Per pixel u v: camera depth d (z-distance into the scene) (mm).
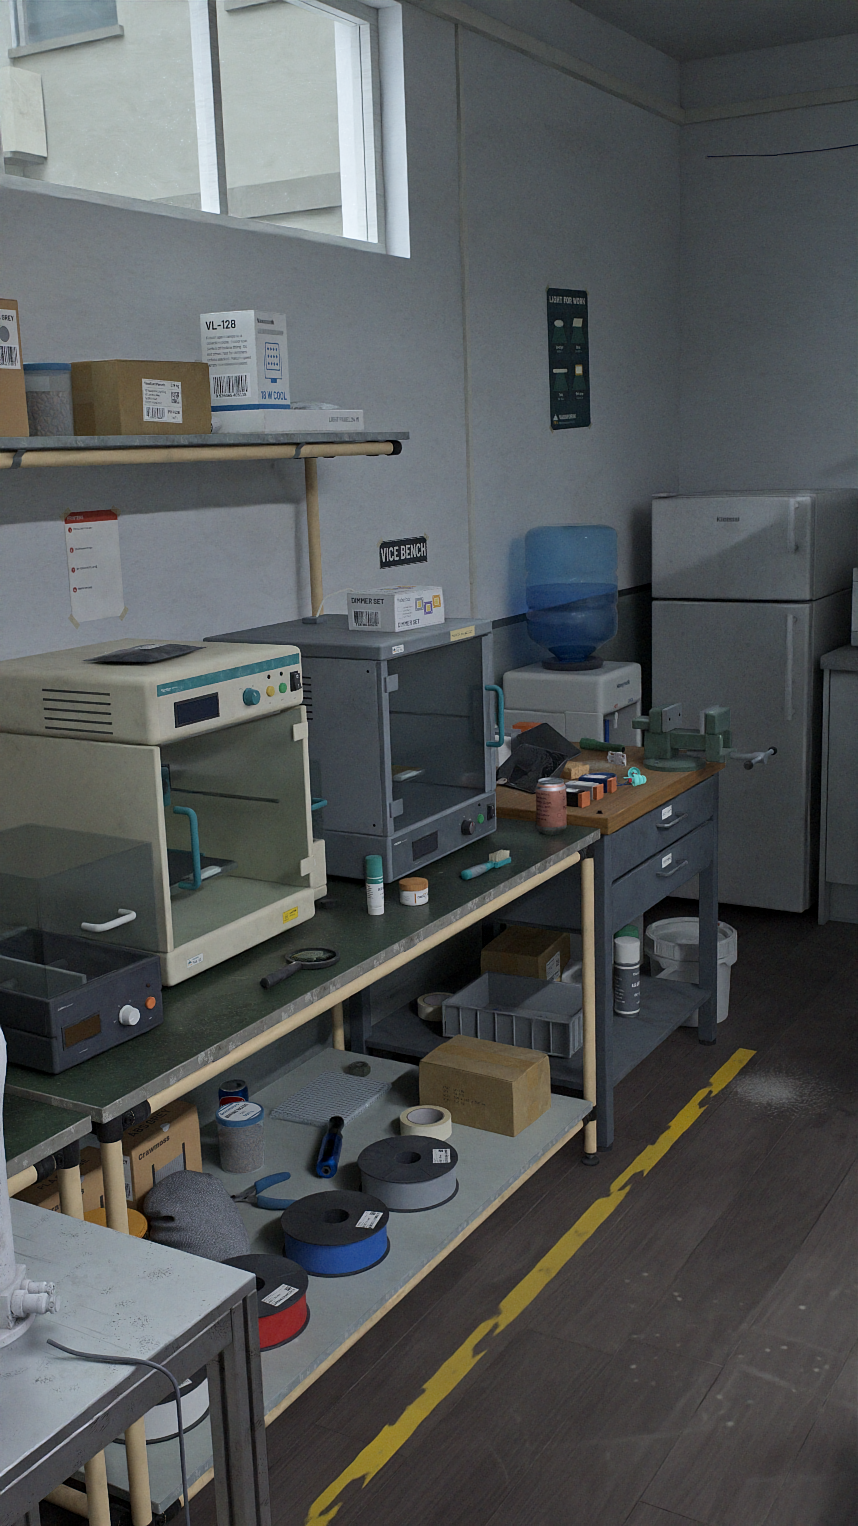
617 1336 2745
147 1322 1417
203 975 2424
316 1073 3558
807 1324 2762
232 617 3318
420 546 3987
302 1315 2523
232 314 2914
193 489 3170
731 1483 2349
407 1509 2315
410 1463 2420
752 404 5370
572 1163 3411
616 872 3375
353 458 3683
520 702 4351
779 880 5030
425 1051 3672
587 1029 3333
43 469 2794
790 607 4829
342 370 3613
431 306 3945
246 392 2936
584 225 4701
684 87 5272
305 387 3488
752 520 4836
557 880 3409
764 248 5241
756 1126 3564
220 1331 1455
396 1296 2661
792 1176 3317
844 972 4567
